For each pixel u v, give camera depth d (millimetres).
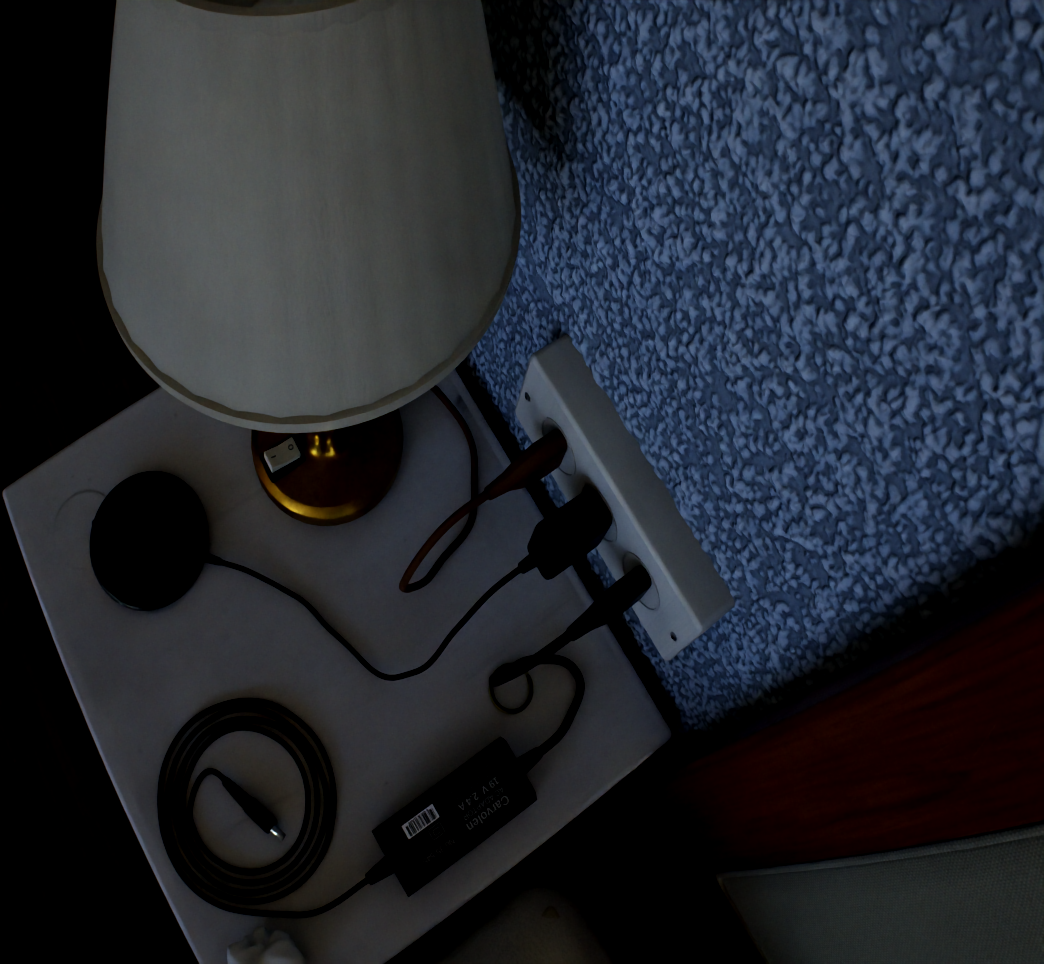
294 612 616
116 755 561
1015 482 284
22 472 1188
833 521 394
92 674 576
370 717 601
